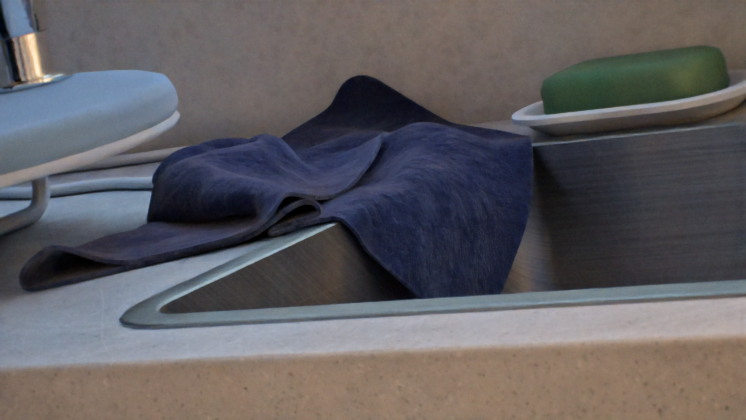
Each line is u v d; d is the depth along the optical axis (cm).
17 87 116.4
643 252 109.5
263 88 132.3
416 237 103.8
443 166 108.6
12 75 117.5
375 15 126.7
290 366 77.0
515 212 109.4
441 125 112.9
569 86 111.9
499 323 75.2
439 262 104.9
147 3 135.5
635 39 118.2
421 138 111.6
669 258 108.8
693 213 107.5
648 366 69.2
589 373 70.5
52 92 111.5
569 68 114.4
